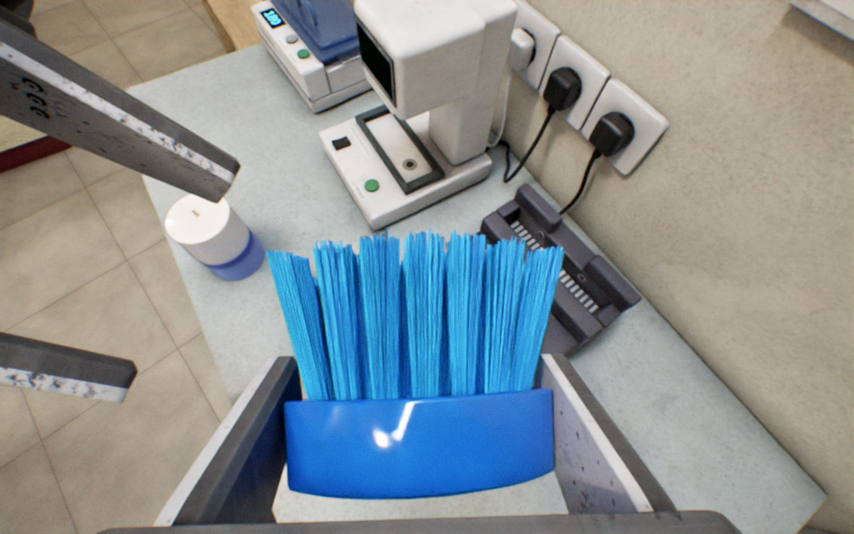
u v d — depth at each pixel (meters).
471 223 0.587
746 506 0.432
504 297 0.098
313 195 0.600
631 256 0.529
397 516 0.418
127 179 1.633
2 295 1.392
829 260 0.327
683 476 0.444
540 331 0.103
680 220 0.434
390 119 0.616
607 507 0.078
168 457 1.181
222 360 0.485
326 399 0.101
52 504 1.119
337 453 0.087
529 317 0.105
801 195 0.321
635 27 0.372
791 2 0.263
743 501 0.434
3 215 1.537
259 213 0.583
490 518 0.055
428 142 0.597
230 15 0.917
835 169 0.294
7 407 1.229
